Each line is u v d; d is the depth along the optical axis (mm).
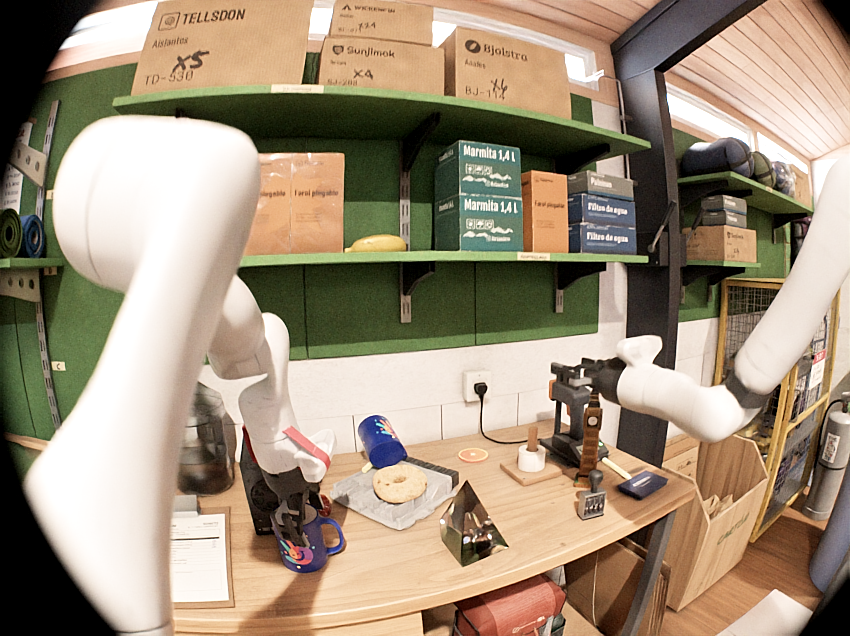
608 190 1020
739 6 784
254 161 185
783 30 1035
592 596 1192
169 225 134
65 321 714
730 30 1129
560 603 813
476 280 1171
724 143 1232
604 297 1378
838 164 263
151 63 542
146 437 121
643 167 1290
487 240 883
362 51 724
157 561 113
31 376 661
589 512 728
